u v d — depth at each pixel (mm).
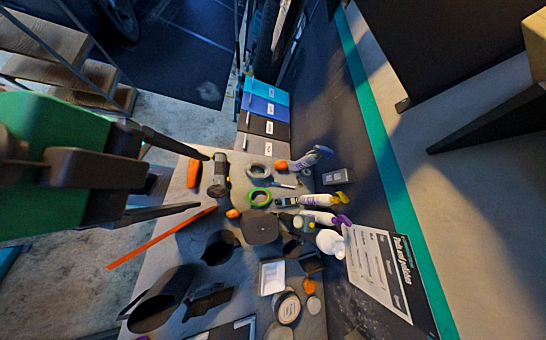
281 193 515
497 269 178
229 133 1470
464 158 217
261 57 829
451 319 207
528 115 137
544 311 149
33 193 60
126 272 835
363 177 381
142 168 88
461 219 211
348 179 389
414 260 254
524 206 168
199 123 1359
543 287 151
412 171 278
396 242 284
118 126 86
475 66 213
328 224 374
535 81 164
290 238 367
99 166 68
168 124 1228
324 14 750
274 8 713
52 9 847
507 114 136
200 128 1346
